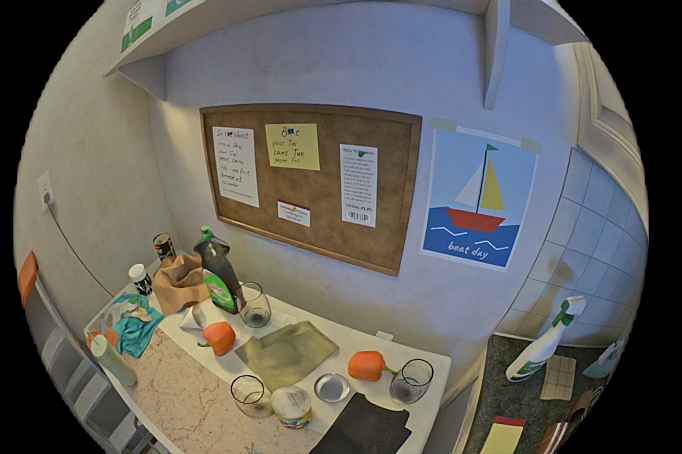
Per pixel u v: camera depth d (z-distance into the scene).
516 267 0.467
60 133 0.383
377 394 0.520
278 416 0.406
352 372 0.533
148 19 0.356
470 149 0.409
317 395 0.508
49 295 0.404
